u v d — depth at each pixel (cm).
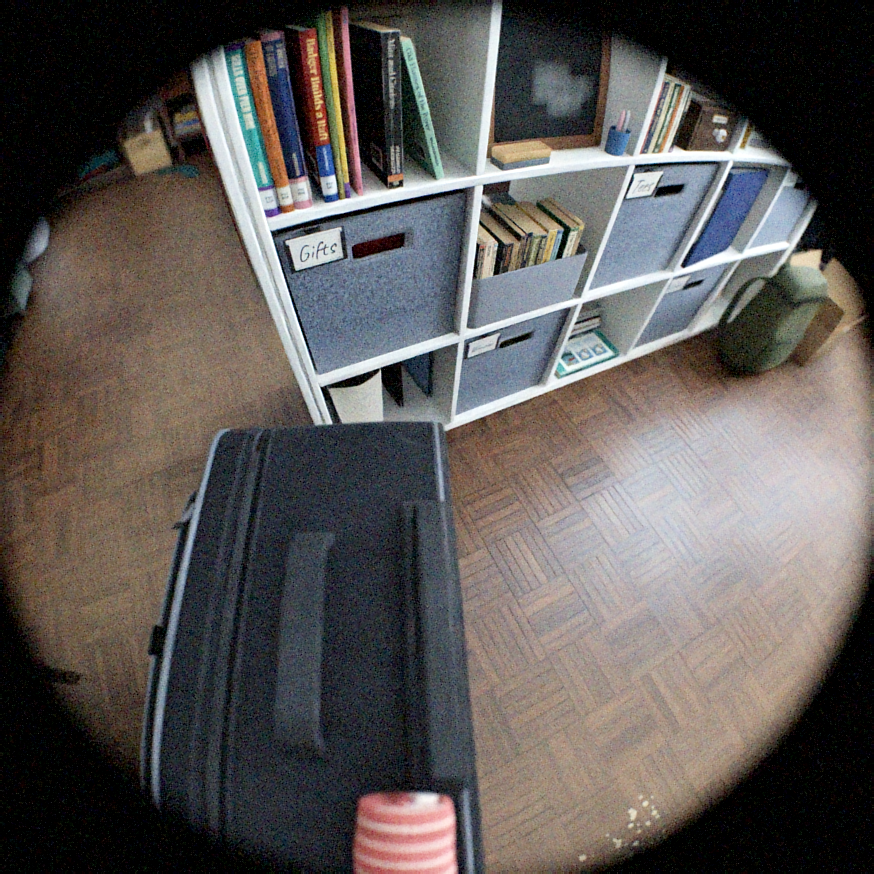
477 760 79.9
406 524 36.1
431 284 77.1
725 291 157.6
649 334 136.2
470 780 26.1
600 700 86.3
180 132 216.5
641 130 64.6
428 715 26.1
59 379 132.3
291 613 28.7
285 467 39.4
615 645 92.7
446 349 100.8
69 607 91.9
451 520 37.2
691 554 104.8
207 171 219.8
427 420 121.1
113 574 97.5
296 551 31.1
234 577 33.5
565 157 66.6
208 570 34.0
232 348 140.4
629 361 141.9
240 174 45.9
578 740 82.0
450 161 63.5
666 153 72.1
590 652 91.9
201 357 138.0
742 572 102.1
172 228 184.7
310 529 36.0
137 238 180.9
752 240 111.4
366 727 28.0
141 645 88.9
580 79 60.0
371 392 98.9
